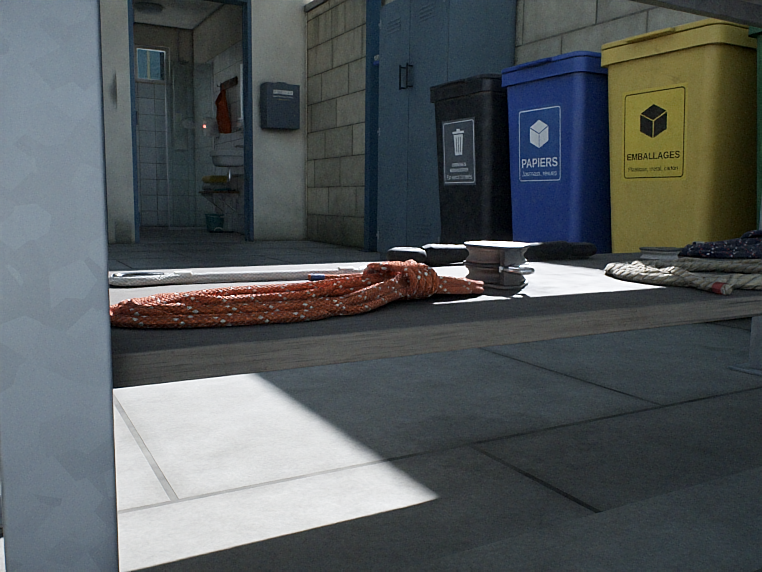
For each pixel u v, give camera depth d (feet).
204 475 3.128
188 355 1.457
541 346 6.012
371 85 16.191
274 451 3.435
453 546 2.514
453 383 4.757
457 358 5.513
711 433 3.788
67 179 1.248
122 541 2.519
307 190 20.697
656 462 3.354
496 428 3.826
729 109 7.007
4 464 1.251
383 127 13.541
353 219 18.151
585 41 10.859
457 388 4.632
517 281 2.478
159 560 2.391
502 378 4.908
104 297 1.301
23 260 1.228
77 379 1.294
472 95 10.187
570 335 1.983
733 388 4.720
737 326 7.120
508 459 3.369
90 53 1.242
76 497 1.317
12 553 1.274
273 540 2.541
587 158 8.596
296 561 2.396
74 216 1.260
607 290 2.488
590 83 8.430
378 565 2.377
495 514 2.775
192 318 1.661
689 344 6.178
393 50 13.067
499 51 12.143
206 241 19.832
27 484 1.273
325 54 19.140
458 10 11.644
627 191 7.897
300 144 20.496
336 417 3.983
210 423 3.849
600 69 8.405
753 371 5.125
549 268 3.285
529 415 4.066
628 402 4.357
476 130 10.194
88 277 1.283
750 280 2.549
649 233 7.694
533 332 1.914
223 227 26.642
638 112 7.643
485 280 2.558
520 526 2.675
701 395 4.537
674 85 7.211
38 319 1.251
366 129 16.452
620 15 10.239
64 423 1.292
